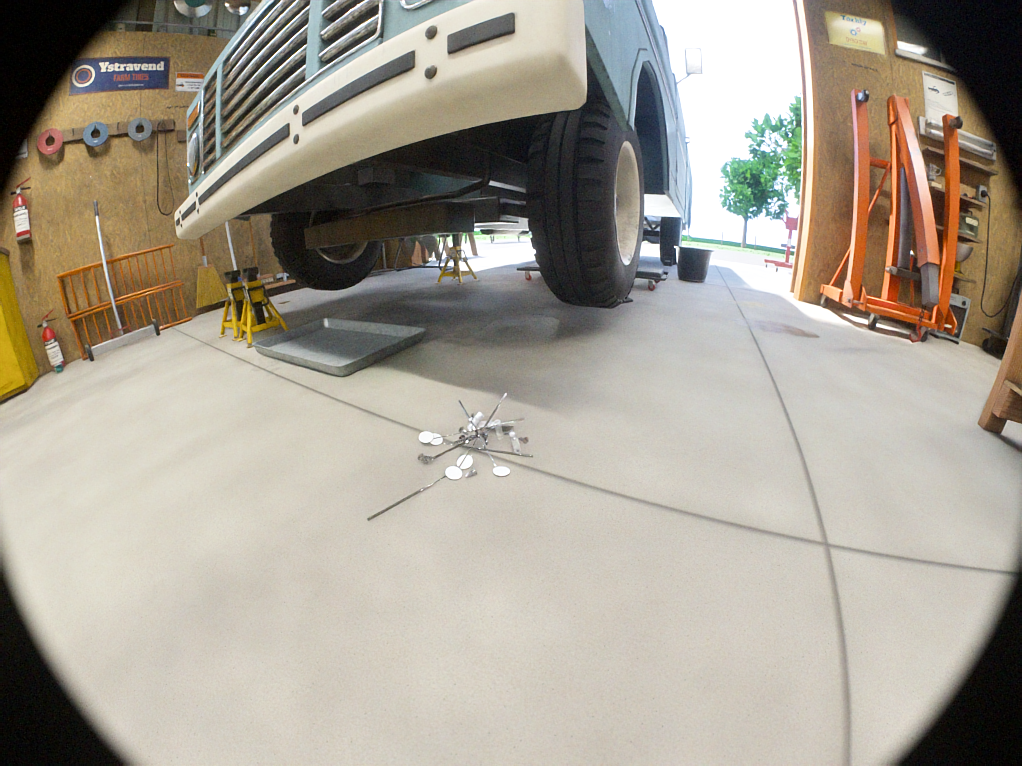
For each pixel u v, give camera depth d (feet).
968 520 0.859
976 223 3.063
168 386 2.813
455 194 3.787
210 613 0.857
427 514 1.442
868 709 0.450
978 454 1.244
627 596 1.041
